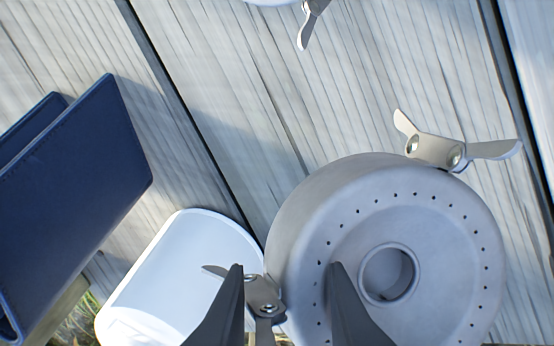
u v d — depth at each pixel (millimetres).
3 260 368
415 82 361
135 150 465
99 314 435
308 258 189
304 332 192
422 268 209
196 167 463
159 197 496
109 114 440
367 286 216
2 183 368
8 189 371
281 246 198
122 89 446
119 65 434
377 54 360
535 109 345
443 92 359
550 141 352
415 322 208
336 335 175
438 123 371
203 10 385
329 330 194
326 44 368
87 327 2384
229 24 384
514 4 318
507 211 388
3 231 369
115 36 421
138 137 467
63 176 406
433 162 203
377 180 191
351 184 190
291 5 362
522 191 376
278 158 430
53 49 448
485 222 201
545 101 340
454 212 198
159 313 415
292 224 197
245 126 424
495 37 333
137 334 428
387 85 369
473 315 205
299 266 189
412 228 203
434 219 200
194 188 476
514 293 422
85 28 427
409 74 360
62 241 408
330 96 387
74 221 416
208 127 437
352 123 392
